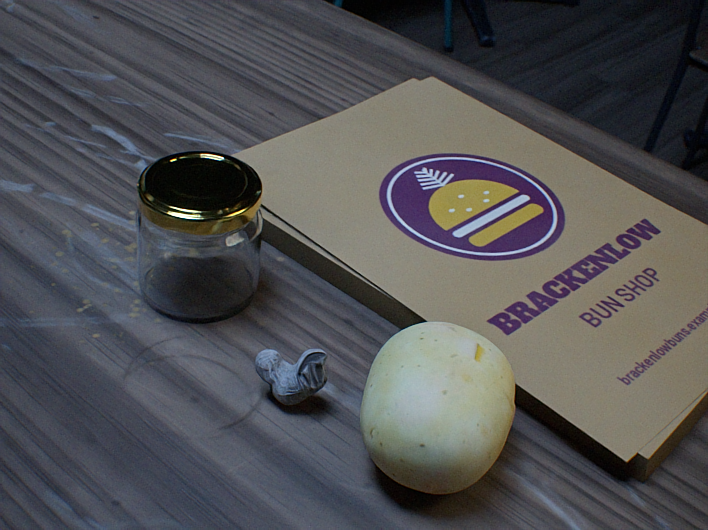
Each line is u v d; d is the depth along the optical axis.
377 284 0.489
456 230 0.530
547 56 2.897
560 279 0.505
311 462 0.418
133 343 0.464
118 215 0.540
